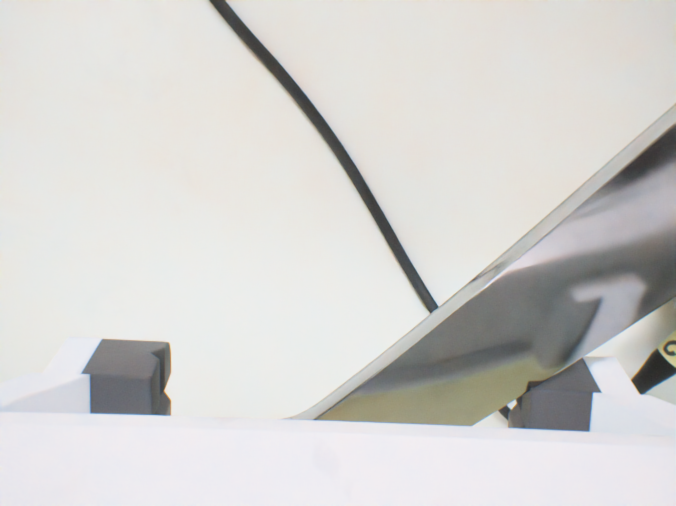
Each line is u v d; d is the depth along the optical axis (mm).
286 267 385
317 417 163
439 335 156
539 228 153
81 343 169
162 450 115
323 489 109
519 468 114
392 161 370
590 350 157
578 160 375
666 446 121
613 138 372
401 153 369
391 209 378
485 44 355
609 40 357
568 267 152
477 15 350
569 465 116
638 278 154
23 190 366
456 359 157
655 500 110
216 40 348
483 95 362
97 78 351
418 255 387
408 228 382
